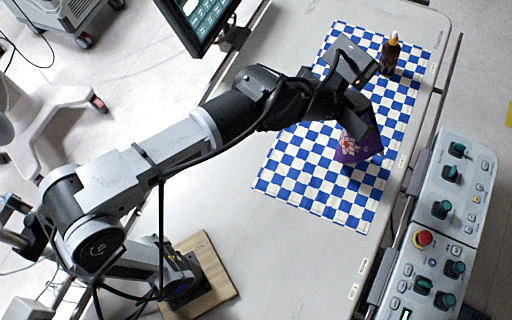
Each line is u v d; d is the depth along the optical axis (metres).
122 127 1.925
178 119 1.907
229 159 0.885
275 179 0.853
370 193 0.817
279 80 0.444
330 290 0.746
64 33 2.045
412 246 0.754
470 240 0.758
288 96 0.451
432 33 0.978
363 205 0.808
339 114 0.548
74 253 0.360
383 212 0.798
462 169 0.814
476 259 1.488
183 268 0.639
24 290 1.625
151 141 0.412
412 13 1.013
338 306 0.732
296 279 0.761
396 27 0.997
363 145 0.714
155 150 0.406
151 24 2.208
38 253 0.657
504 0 2.033
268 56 0.996
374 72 0.515
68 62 2.163
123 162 0.394
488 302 1.414
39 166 1.700
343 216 0.803
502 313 1.390
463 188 0.799
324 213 0.810
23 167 1.690
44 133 1.969
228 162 0.882
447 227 0.767
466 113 1.761
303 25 1.029
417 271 0.735
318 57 0.977
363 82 0.517
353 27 1.009
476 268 1.473
